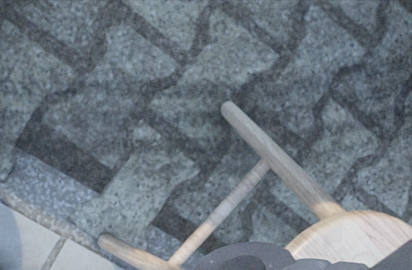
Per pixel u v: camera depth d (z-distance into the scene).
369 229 1.076
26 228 1.372
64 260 1.407
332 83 1.538
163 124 1.430
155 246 1.469
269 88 1.489
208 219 1.283
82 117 1.374
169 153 1.441
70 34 1.341
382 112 1.586
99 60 1.368
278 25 1.474
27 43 1.317
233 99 1.470
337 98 1.548
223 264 0.112
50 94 1.348
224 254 0.114
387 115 1.592
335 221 1.060
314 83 1.521
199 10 1.415
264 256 0.112
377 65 1.564
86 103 1.372
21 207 1.367
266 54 1.475
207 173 1.476
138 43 1.387
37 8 1.313
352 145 1.574
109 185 1.414
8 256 1.371
